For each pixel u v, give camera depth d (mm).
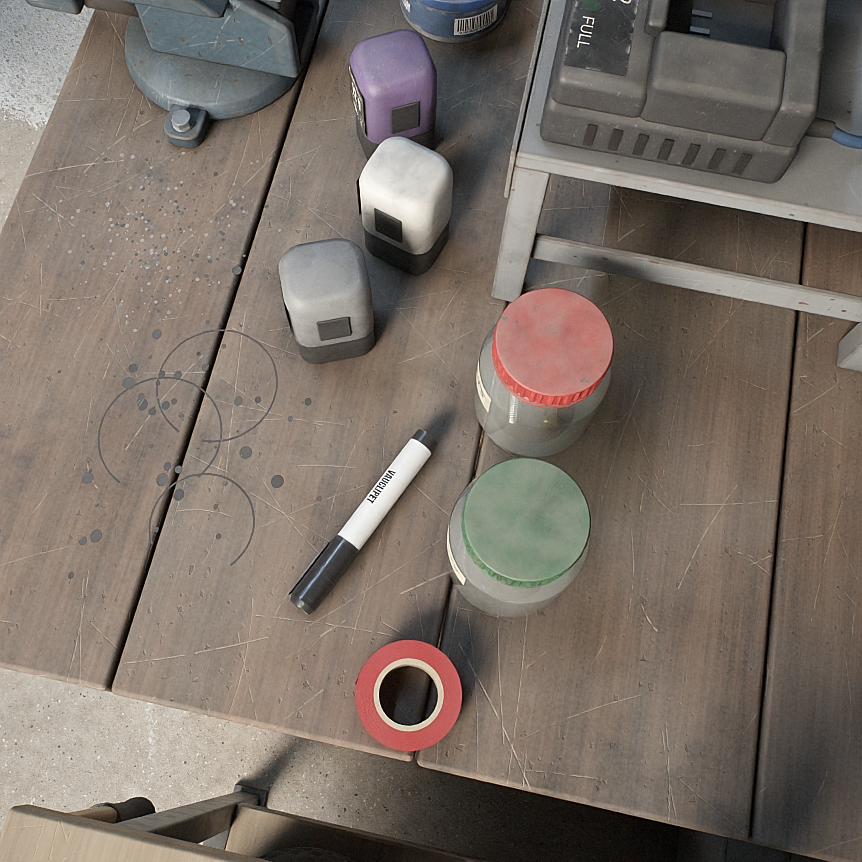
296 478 595
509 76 701
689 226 661
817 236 660
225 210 659
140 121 683
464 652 560
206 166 671
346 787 1335
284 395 613
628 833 1321
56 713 1362
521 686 554
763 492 597
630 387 619
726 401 617
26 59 1747
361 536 567
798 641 566
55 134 678
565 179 672
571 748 543
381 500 573
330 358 614
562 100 453
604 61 442
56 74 1737
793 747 546
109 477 593
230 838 1128
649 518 590
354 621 565
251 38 638
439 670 538
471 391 616
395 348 626
